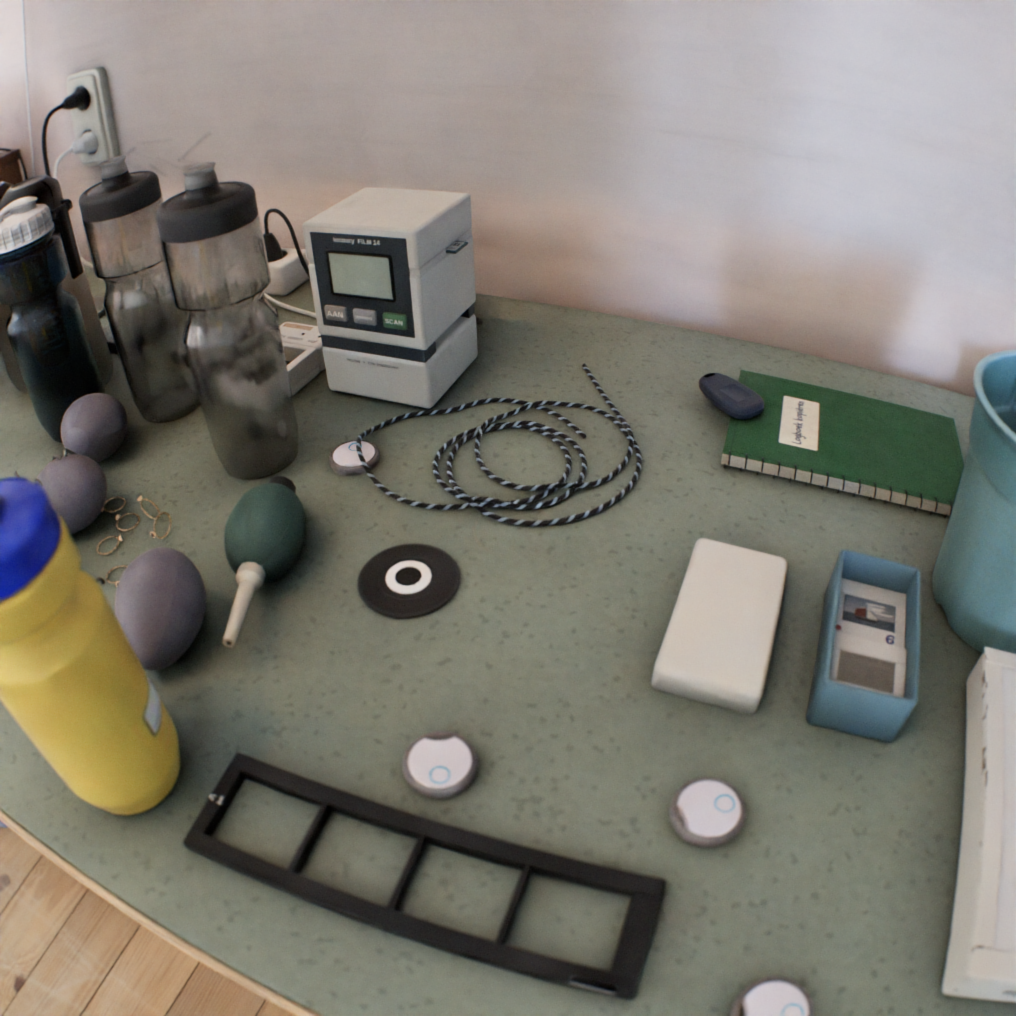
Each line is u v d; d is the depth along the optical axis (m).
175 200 0.470
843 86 0.569
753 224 0.696
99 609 0.315
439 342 0.648
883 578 0.455
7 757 0.395
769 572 0.476
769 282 0.727
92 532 0.555
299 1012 0.296
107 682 0.317
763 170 0.656
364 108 0.770
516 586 0.501
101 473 0.544
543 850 0.361
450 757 0.396
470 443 0.621
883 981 0.286
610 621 0.475
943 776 0.370
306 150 0.831
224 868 0.352
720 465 0.590
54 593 0.280
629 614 0.479
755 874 0.342
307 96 0.782
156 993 0.899
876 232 0.644
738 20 0.569
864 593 0.456
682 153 0.678
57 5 0.788
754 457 0.577
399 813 0.370
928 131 0.558
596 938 0.323
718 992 0.296
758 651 0.428
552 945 0.322
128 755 0.340
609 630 0.470
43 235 0.535
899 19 0.502
